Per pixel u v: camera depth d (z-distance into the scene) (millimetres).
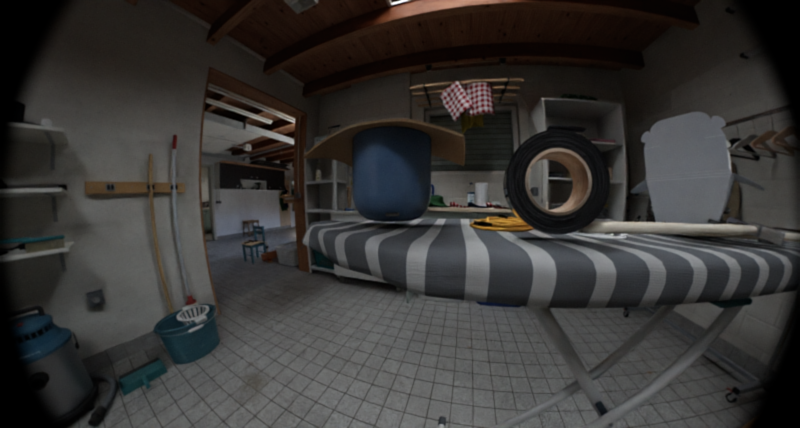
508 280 153
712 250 102
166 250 921
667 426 307
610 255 136
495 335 1195
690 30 483
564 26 1035
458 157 391
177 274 983
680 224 141
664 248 134
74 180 410
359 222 465
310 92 2053
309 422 599
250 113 2289
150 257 817
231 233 4616
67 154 362
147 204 802
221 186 4024
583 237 239
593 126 1498
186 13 723
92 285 486
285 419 590
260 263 2665
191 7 710
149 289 792
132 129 660
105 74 442
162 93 779
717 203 129
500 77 1744
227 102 2122
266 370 840
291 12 1034
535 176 1656
